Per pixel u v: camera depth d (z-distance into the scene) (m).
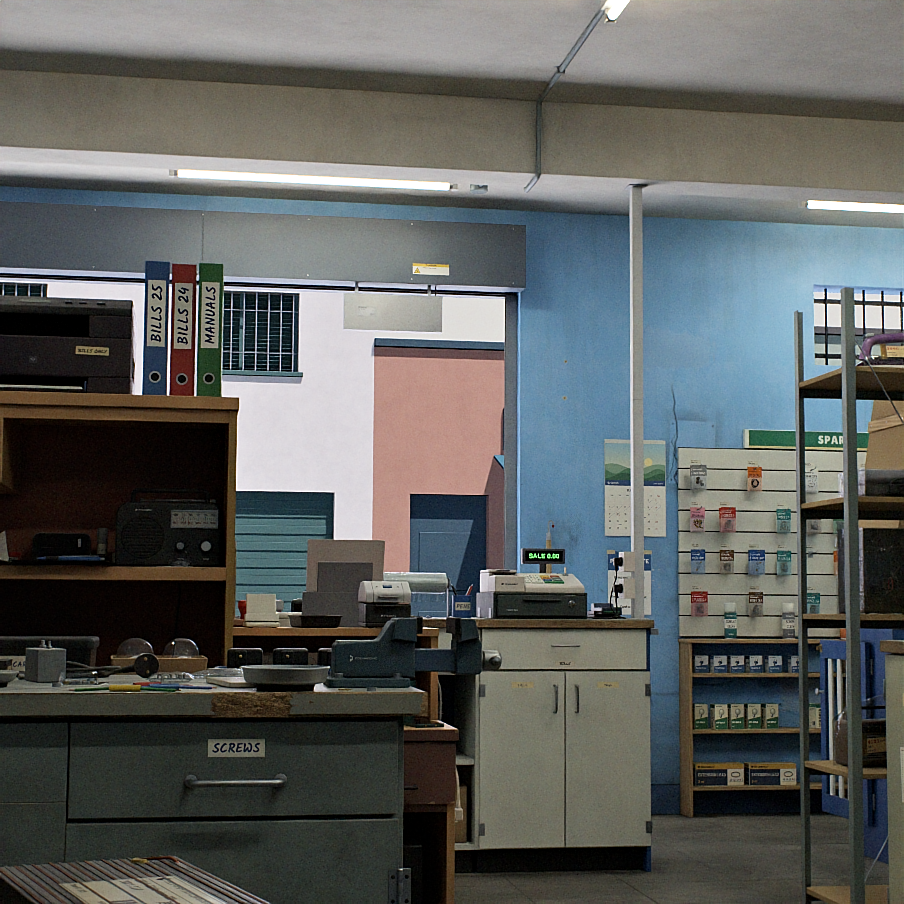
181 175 6.741
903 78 5.690
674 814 7.474
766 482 7.687
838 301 7.957
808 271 7.842
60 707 1.931
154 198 7.352
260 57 5.515
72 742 1.947
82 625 3.879
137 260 7.188
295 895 1.972
